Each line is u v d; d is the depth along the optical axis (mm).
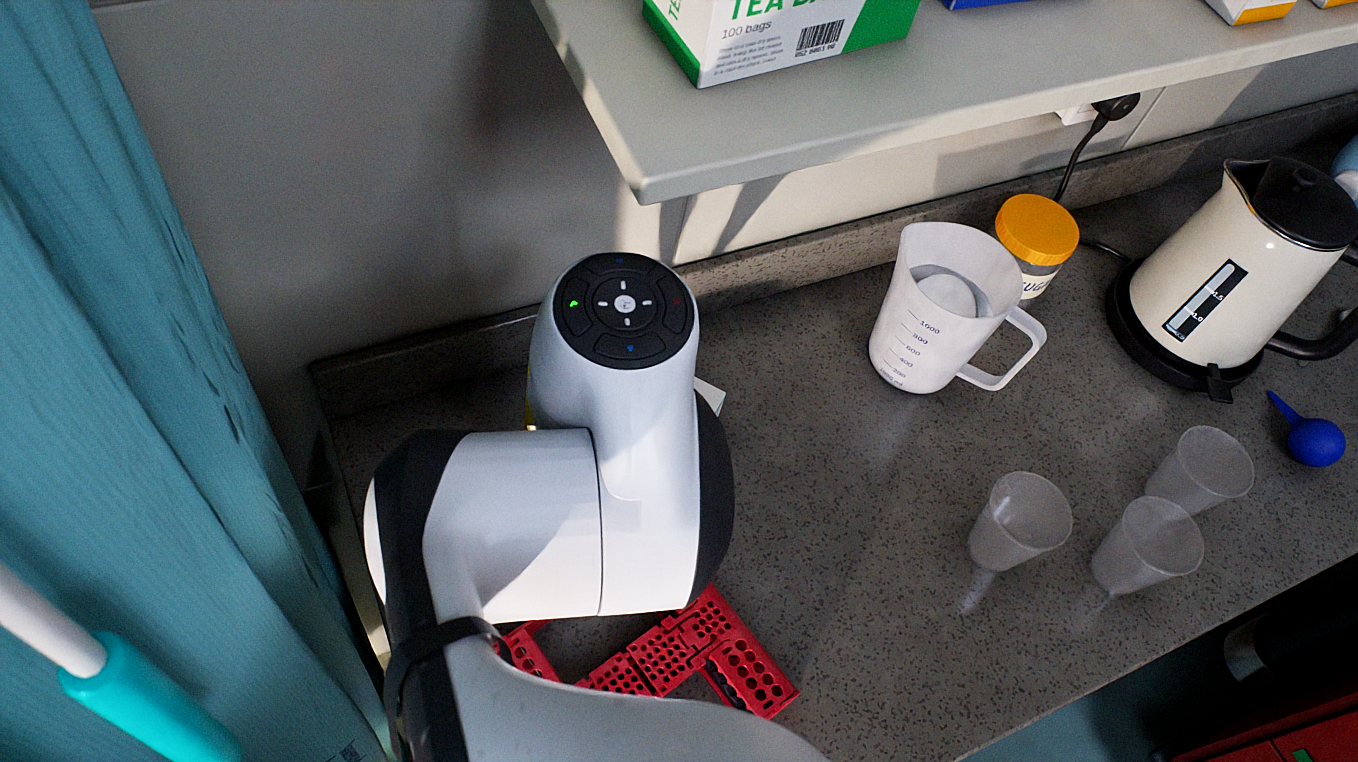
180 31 525
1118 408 1006
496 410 902
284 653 461
